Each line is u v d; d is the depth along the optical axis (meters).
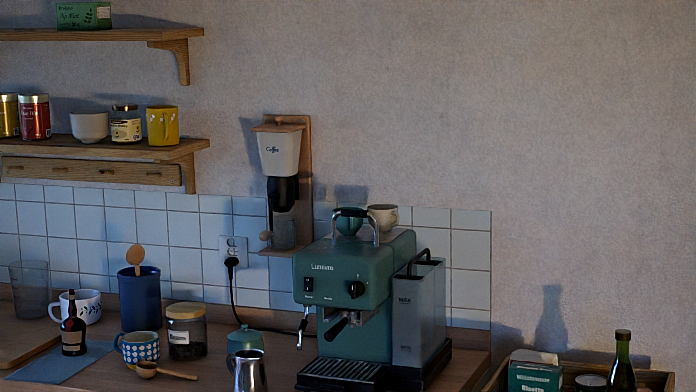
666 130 2.461
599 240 2.566
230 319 2.959
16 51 3.065
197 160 2.920
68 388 2.528
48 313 3.094
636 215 2.523
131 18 2.909
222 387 2.505
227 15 2.804
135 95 2.951
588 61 2.494
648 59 2.445
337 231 2.572
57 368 2.645
